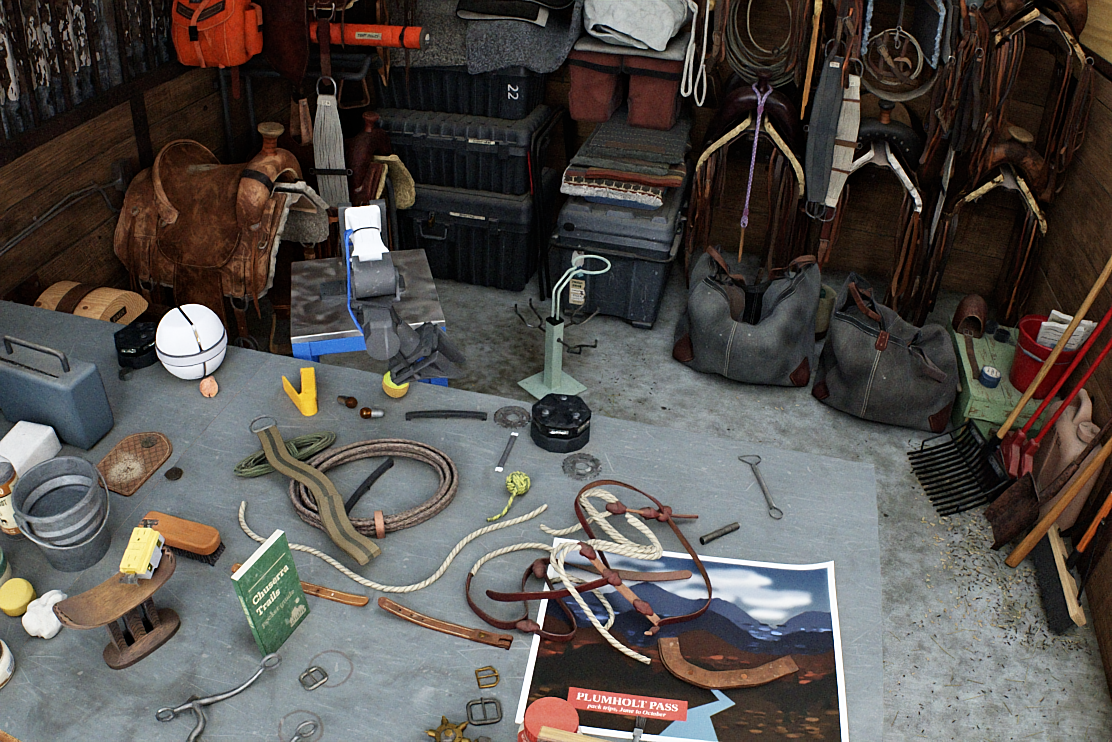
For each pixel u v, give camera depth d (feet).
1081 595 7.965
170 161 8.994
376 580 4.169
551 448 5.027
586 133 13.988
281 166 8.828
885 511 9.154
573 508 4.654
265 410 5.287
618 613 4.041
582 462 4.969
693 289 10.854
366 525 4.372
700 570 4.259
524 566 4.289
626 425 5.278
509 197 12.206
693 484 4.838
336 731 3.426
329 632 3.879
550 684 3.687
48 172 8.114
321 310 6.119
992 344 10.646
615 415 10.530
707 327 10.711
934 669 7.305
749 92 10.776
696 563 4.295
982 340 10.721
